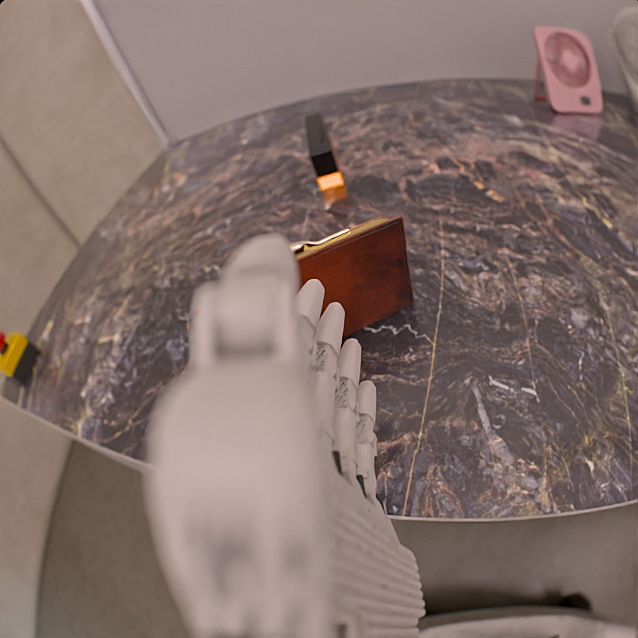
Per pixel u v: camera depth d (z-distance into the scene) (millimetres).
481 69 545
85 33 534
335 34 554
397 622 67
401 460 206
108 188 1069
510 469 179
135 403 303
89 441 293
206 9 507
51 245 1214
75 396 341
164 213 540
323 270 218
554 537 610
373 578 70
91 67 643
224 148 648
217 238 424
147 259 460
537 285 246
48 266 1208
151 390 306
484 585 608
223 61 634
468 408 212
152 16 507
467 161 373
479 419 205
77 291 499
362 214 362
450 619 406
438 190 352
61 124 813
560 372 201
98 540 953
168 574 833
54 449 1180
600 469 153
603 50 363
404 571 91
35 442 1085
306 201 410
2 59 502
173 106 748
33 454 1062
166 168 713
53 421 330
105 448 281
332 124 552
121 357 350
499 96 484
